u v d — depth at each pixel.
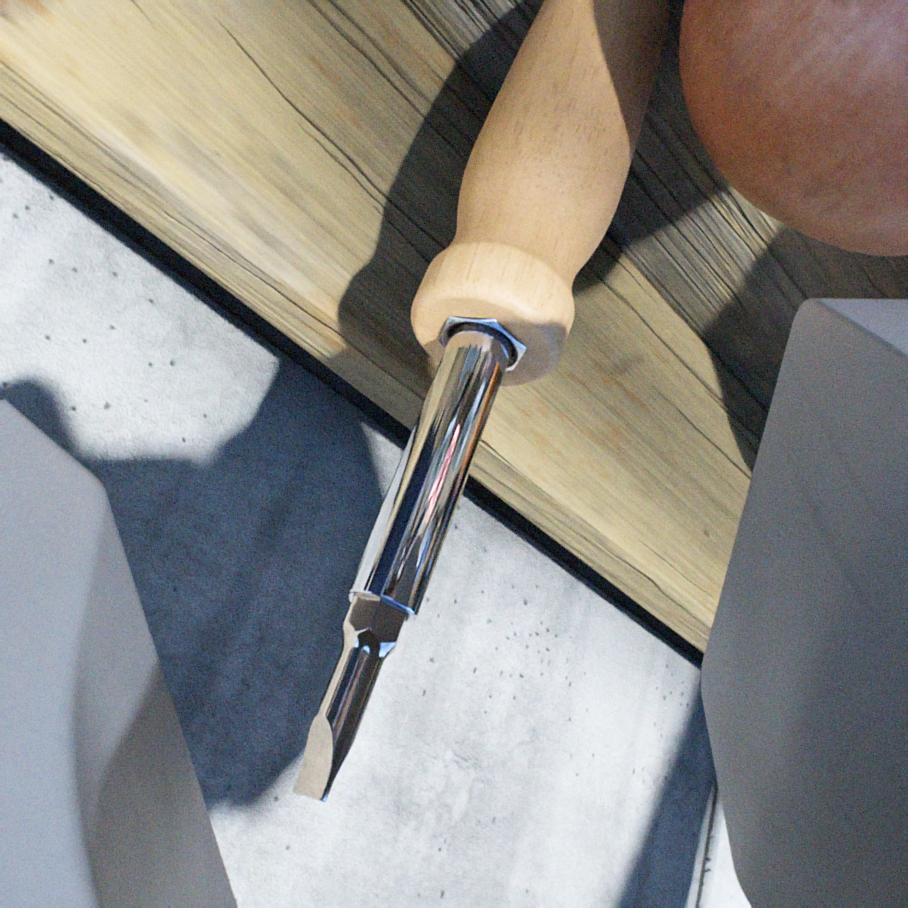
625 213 0.247
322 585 0.232
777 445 0.088
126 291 0.207
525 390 0.217
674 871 0.316
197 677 0.204
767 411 0.307
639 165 0.230
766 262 0.246
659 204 0.240
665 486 0.253
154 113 0.158
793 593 0.083
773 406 0.090
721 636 0.107
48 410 0.191
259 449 0.225
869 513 0.067
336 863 0.222
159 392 0.209
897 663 0.067
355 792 0.229
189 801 0.059
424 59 0.211
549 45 0.160
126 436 0.202
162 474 0.206
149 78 0.159
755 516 0.095
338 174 0.186
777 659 0.087
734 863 0.100
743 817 0.097
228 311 0.226
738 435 0.288
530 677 0.281
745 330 0.274
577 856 0.283
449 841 0.248
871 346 0.068
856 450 0.070
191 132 0.163
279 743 0.216
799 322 0.083
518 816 0.268
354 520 0.243
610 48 0.160
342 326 0.182
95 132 0.152
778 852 0.090
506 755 0.268
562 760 0.285
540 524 0.237
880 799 0.073
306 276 0.176
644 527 0.243
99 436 0.197
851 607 0.071
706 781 0.339
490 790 0.262
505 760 0.268
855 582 0.070
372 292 0.188
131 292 0.208
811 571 0.079
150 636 0.055
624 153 0.156
